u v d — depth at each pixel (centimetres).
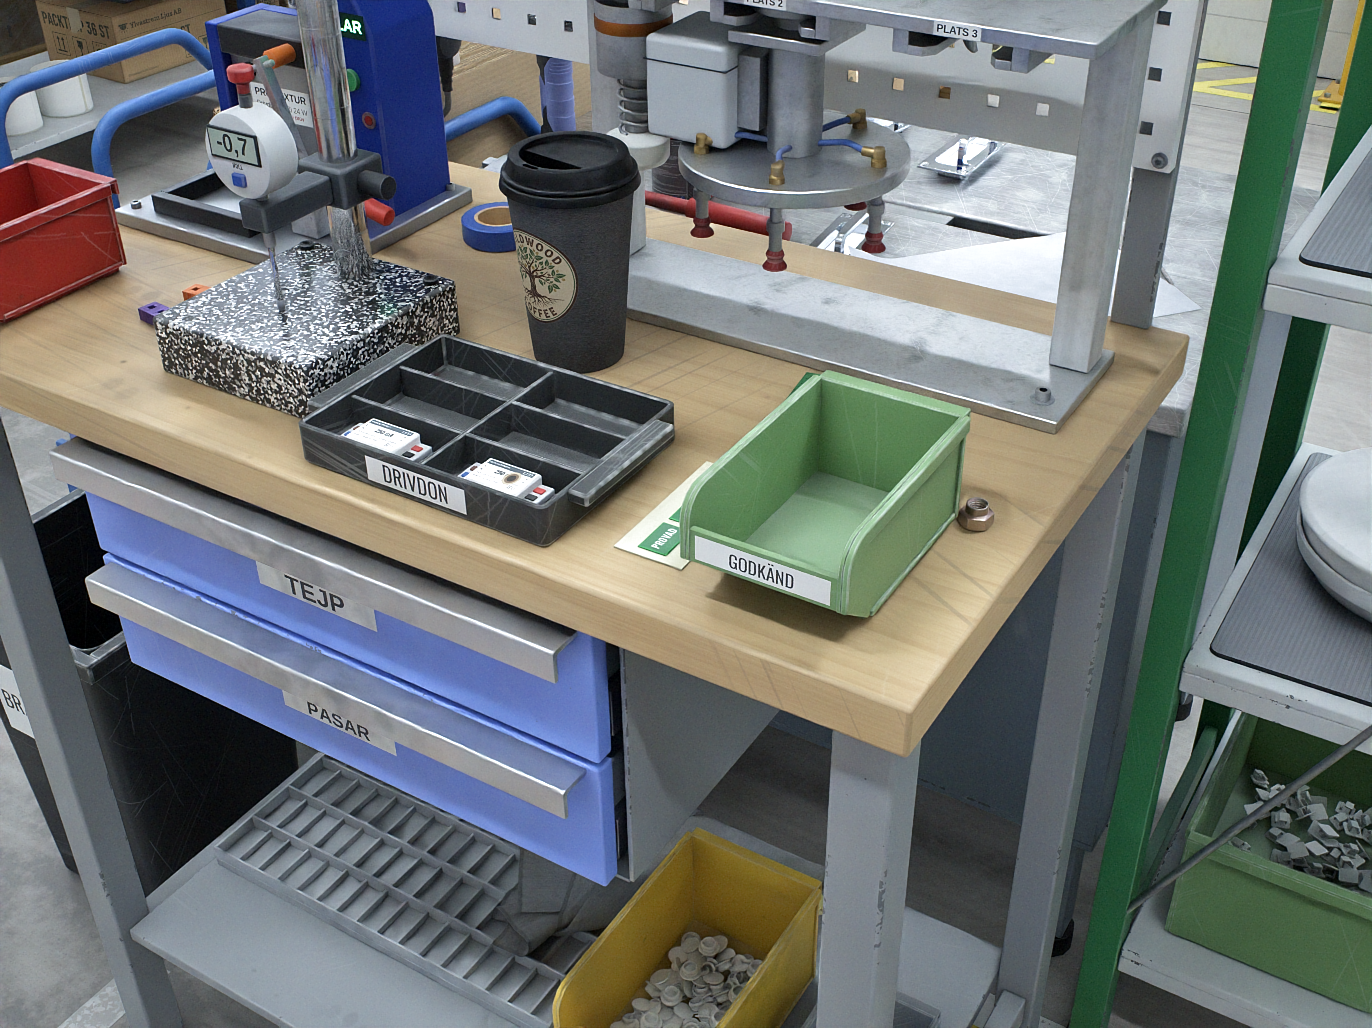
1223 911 152.8
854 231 165.1
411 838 165.4
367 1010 148.9
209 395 108.3
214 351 106.8
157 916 159.1
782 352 111.5
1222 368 120.3
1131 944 157.4
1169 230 165.6
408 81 127.9
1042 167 181.4
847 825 89.5
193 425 104.8
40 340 115.7
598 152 105.3
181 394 108.5
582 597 89.2
